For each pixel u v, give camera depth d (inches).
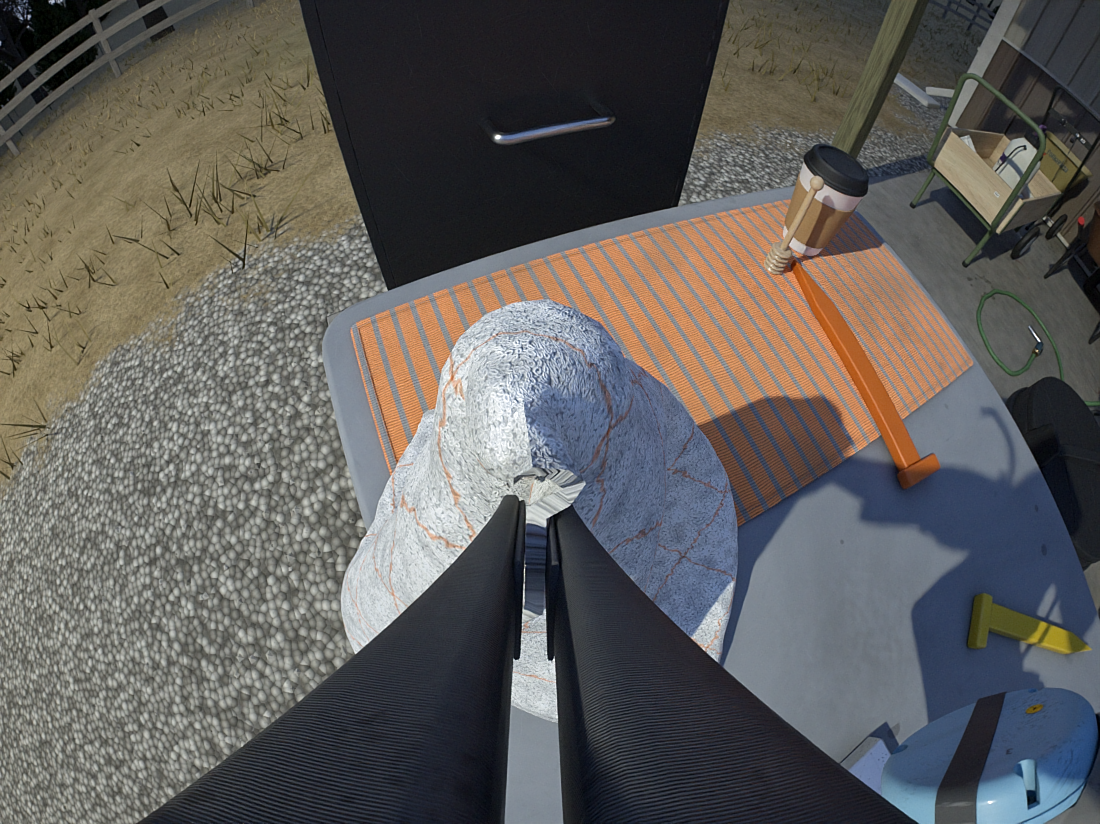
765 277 15.76
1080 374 51.94
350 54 11.43
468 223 20.33
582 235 16.48
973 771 3.07
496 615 2.03
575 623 2.01
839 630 10.63
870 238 17.38
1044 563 10.92
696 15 14.18
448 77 13.73
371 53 11.73
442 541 4.73
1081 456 20.57
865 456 12.91
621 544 5.21
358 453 12.70
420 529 4.90
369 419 13.16
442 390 3.92
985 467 12.73
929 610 10.66
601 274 15.46
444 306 14.76
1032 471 12.63
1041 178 52.57
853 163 13.22
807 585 11.23
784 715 9.69
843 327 14.32
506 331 3.70
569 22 13.28
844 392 13.74
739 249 16.33
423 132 15.35
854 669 10.10
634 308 14.86
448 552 4.76
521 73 14.66
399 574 5.89
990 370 50.52
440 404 3.98
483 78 14.30
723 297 15.22
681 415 8.25
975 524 11.79
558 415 3.32
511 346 3.45
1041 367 51.70
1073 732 2.36
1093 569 36.08
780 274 15.88
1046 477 21.11
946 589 10.90
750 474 12.49
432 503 4.64
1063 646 8.96
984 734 3.71
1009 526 11.68
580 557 2.61
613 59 15.30
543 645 6.43
